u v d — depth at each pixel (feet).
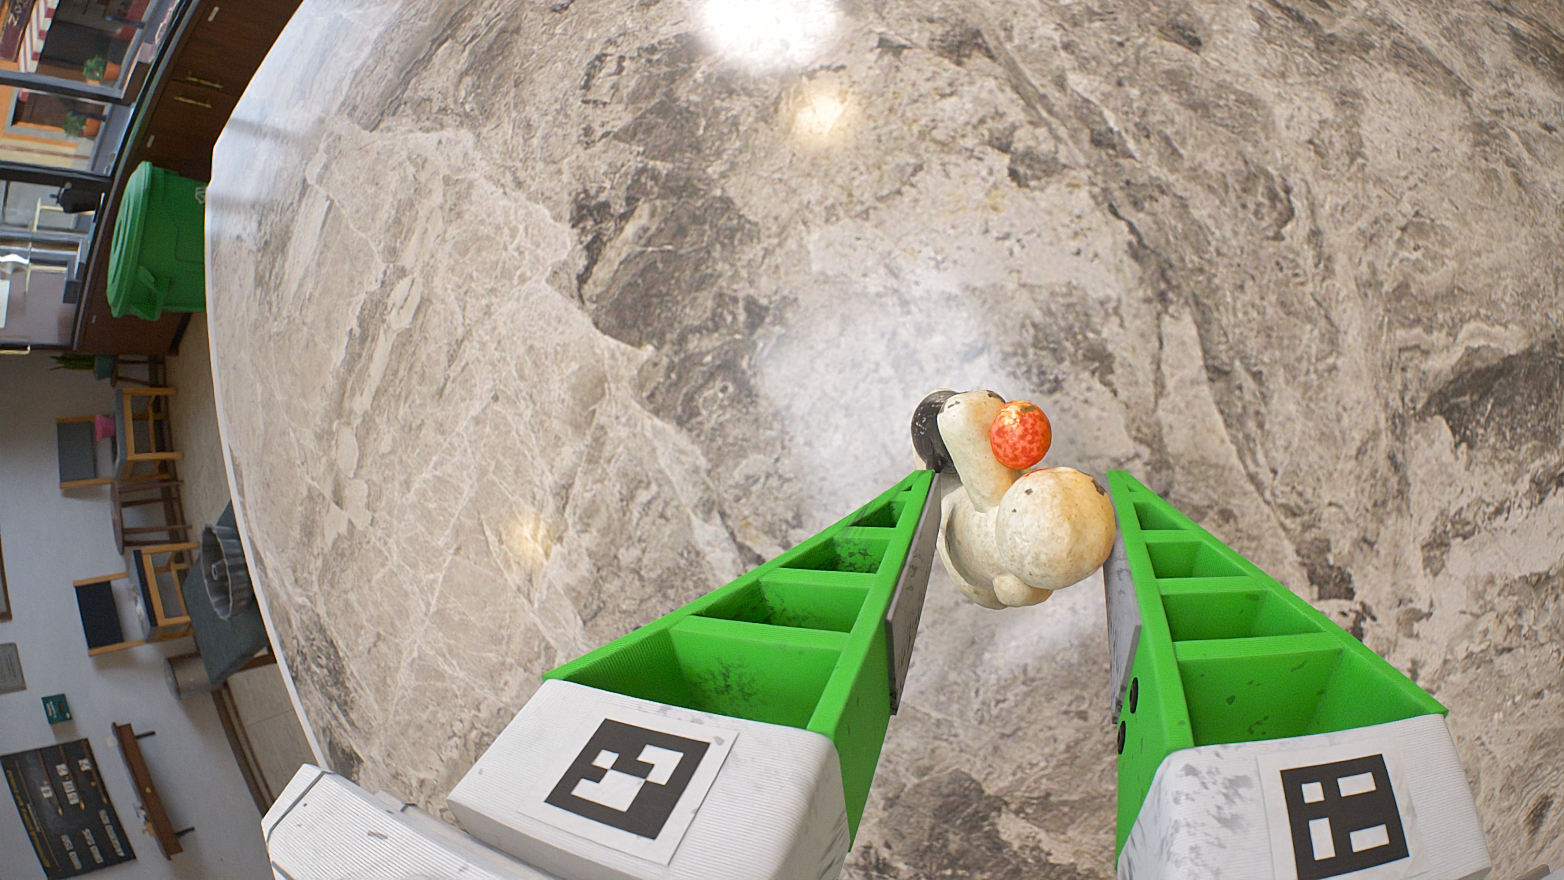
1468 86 0.431
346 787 0.170
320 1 1.531
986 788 0.770
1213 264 0.655
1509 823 0.350
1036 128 0.737
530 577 1.069
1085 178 0.716
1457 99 0.448
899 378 0.819
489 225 1.102
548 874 0.185
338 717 1.414
